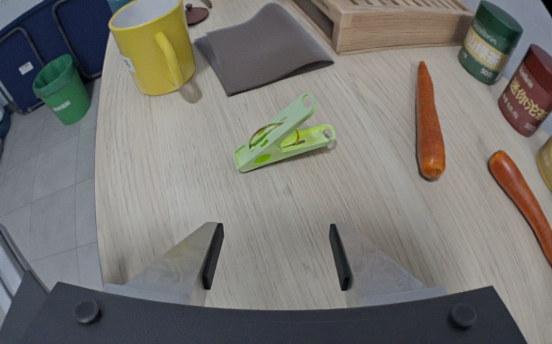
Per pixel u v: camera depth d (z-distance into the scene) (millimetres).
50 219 996
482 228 209
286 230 218
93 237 962
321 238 214
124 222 222
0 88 1076
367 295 74
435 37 322
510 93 253
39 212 1012
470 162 243
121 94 298
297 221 221
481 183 231
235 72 294
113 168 248
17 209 1019
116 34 217
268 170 243
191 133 264
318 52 296
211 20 366
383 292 74
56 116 1297
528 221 208
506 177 213
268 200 230
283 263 205
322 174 240
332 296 192
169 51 220
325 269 202
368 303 68
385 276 81
